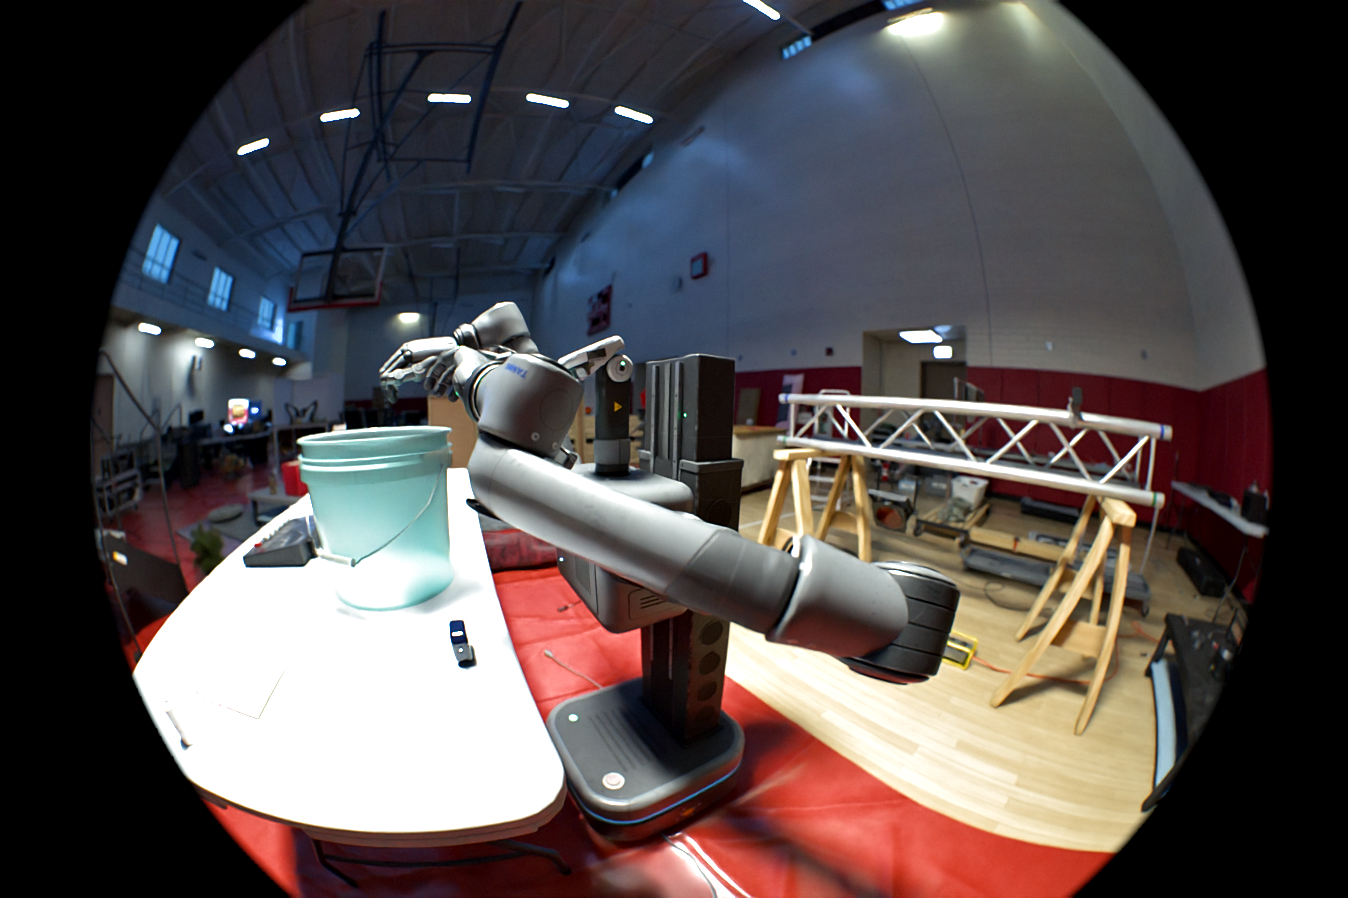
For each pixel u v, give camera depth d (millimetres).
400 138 7228
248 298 7731
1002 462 1212
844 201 5595
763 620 204
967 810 443
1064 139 1620
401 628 399
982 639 1265
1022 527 2764
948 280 4319
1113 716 377
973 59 2054
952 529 2537
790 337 7226
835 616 197
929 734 815
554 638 1492
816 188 6051
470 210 15202
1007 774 493
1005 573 1776
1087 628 608
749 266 7985
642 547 219
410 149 8183
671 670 730
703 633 685
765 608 201
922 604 204
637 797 545
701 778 618
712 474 642
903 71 3410
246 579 329
